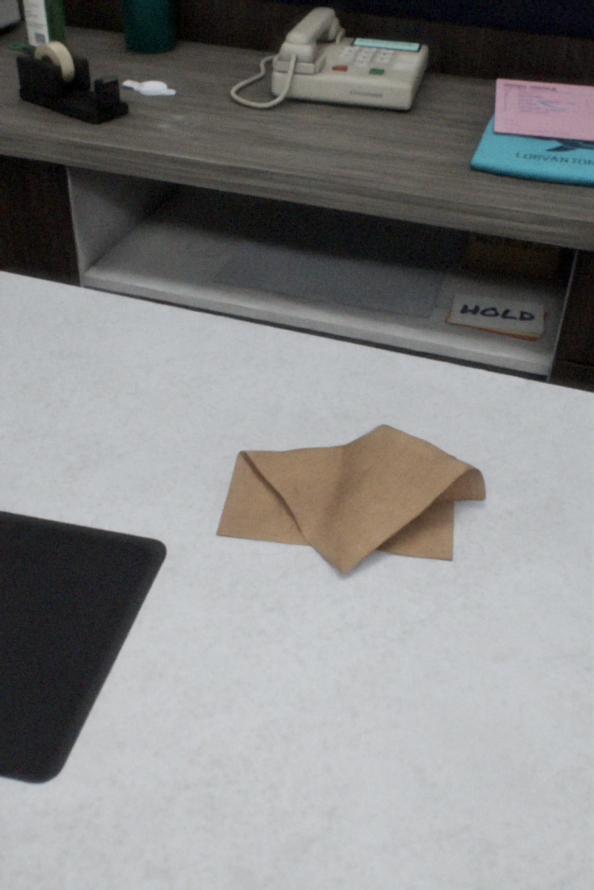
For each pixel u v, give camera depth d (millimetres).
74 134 1141
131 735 588
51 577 689
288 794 559
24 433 829
